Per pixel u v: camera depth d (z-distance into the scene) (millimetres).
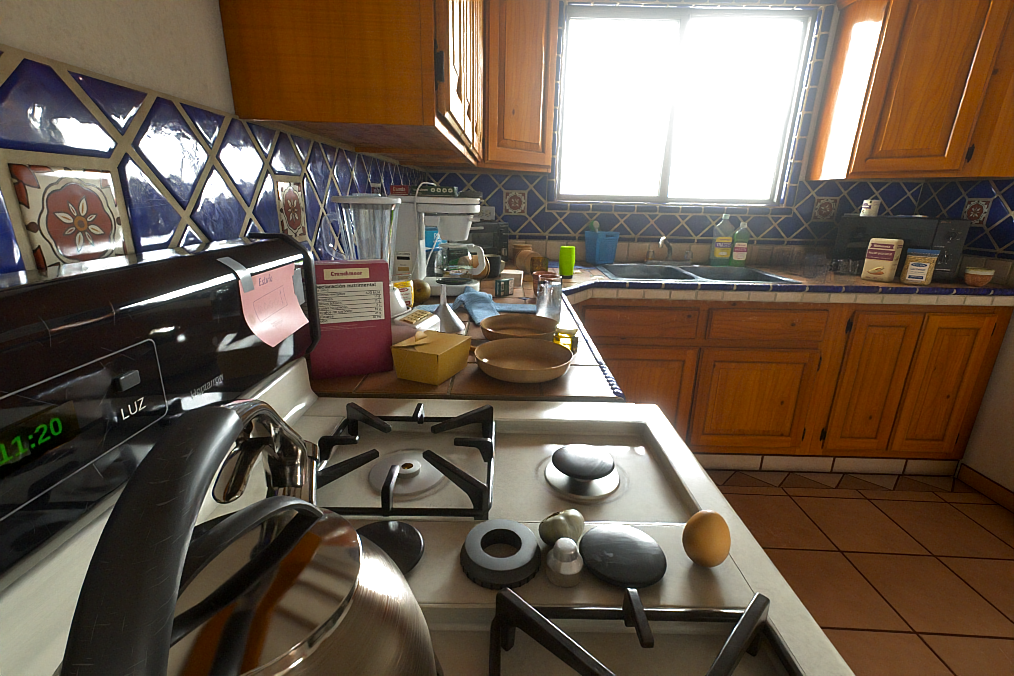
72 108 469
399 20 717
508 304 1510
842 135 2259
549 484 634
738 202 2601
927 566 1762
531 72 1963
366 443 727
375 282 888
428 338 946
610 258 2499
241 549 245
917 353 2130
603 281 2009
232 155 732
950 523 2000
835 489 2201
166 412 447
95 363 370
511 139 1964
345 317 883
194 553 217
